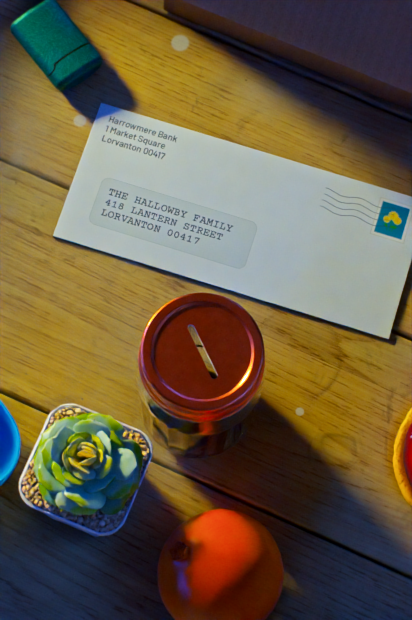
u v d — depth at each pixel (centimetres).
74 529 100.7
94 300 105.3
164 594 94.9
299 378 104.3
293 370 104.4
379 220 107.6
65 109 109.3
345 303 105.7
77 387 103.5
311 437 103.1
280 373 104.3
